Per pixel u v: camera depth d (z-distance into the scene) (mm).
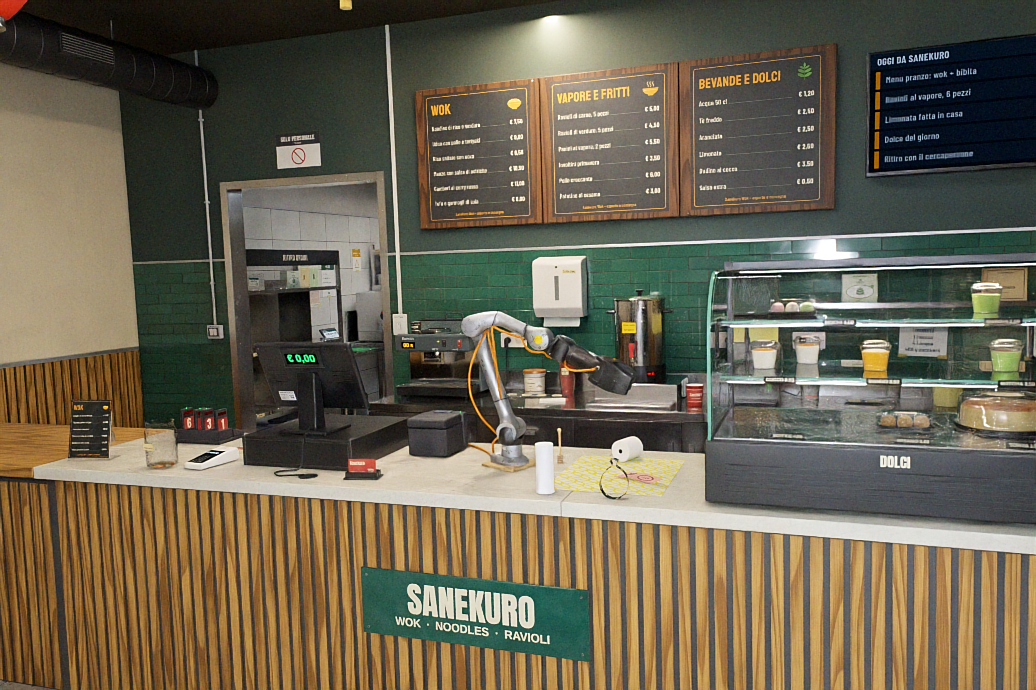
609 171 4352
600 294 4466
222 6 4335
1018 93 3674
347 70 4841
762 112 4073
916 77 3797
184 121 5256
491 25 4524
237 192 5293
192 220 5313
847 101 3975
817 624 2081
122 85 4539
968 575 1956
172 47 5087
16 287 4731
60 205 4997
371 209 8404
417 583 2445
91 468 2810
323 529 2555
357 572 2521
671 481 2406
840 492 2038
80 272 5129
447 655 2445
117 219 5393
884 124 3859
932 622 2000
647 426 3832
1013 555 1920
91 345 5206
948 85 3758
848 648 2070
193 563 2727
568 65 4405
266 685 2678
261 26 4697
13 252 4714
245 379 5370
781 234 4132
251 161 5122
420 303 4830
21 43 3915
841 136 3999
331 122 4910
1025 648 1940
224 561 2693
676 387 3968
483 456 2794
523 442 4046
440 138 4652
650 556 2207
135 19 4523
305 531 2569
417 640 2473
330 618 2569
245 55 5059
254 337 6372
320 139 4946
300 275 7256
